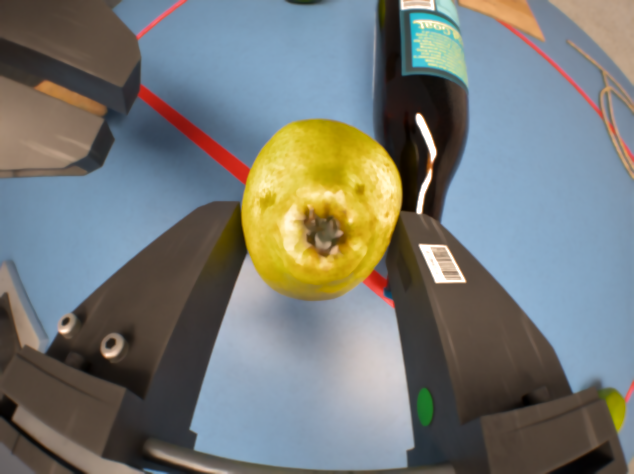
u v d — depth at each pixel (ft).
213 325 0.237
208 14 0.771
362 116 0.673
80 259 0.643
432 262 0.226
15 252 0.660
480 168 0.644
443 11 0.418
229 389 0.583
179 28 0.766
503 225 0.619
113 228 0.652
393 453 0.544
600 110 0.674
